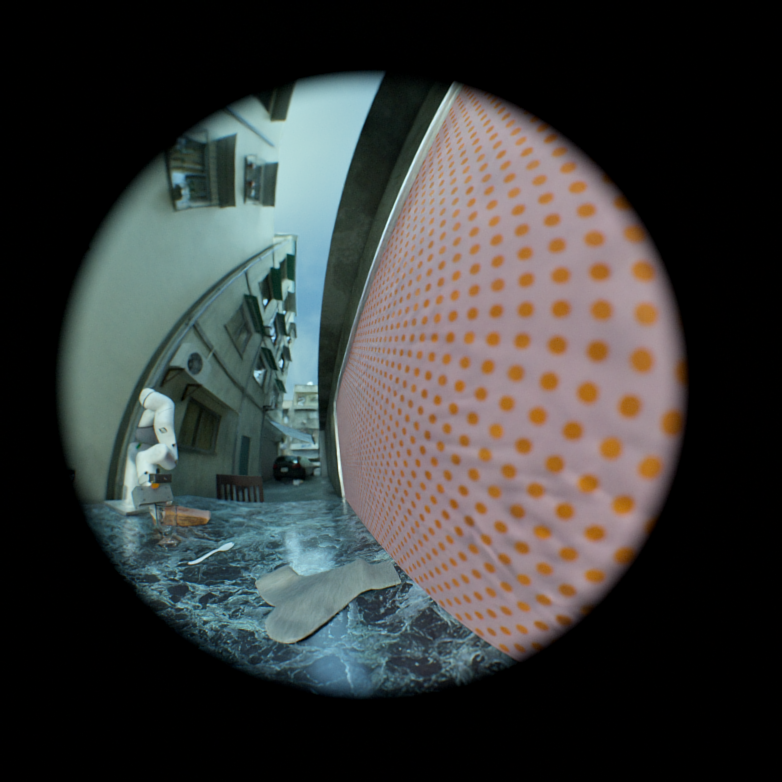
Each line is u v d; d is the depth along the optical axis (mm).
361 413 504
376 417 373
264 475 5571
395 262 276
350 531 409
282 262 6670
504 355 97
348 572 183
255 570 147
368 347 447
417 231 189
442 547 124
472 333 127
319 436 9399
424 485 184
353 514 580
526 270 65
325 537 364
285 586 123
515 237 62
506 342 95
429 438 187
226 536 242
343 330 2240
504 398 98
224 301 2622
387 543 269
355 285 1576
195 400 2031
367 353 455
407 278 236
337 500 843
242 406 4140
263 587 101
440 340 172
